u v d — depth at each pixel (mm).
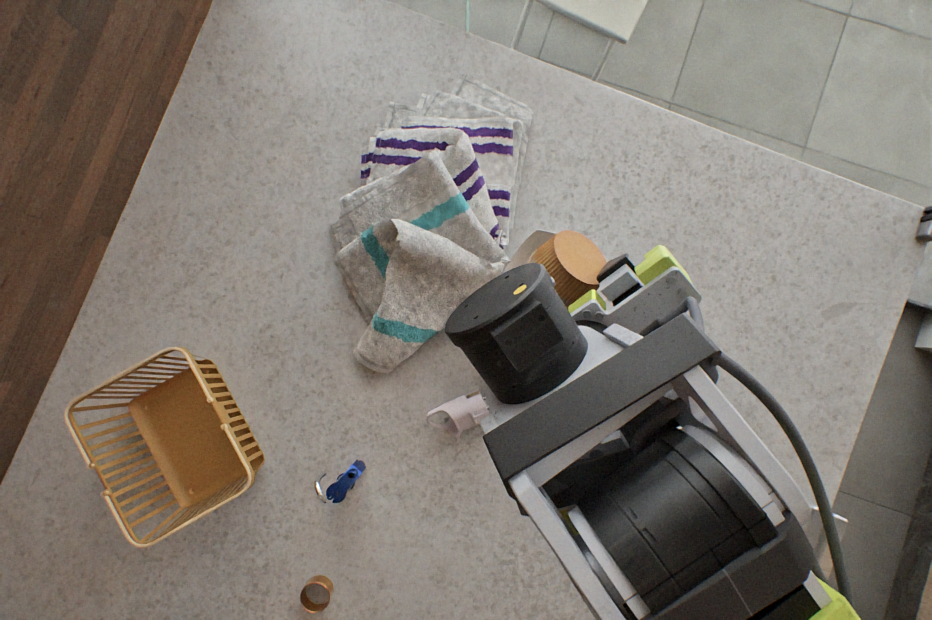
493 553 569
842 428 575
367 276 547
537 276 218
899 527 1322
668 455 176
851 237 585
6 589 566
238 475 566
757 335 580
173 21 554
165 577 567
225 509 570
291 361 578
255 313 580
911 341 1344
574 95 593
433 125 548
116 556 568
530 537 569
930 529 1267
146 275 582
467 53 595
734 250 584
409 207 522
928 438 1332
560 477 220
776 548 155
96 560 568
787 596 171
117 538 569
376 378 577
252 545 569
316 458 573
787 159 589
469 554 568
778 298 582
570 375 222
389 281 522
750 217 586
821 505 230
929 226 570
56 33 440
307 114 591
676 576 156
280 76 593
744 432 165
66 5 440
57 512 570
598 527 169
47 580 567
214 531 569
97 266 581
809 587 170
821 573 221
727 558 157
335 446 574
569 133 590
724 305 582
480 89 588
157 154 589
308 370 578
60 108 468
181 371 577
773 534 156
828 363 579
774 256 584
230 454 570
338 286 582
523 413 185
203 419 572
